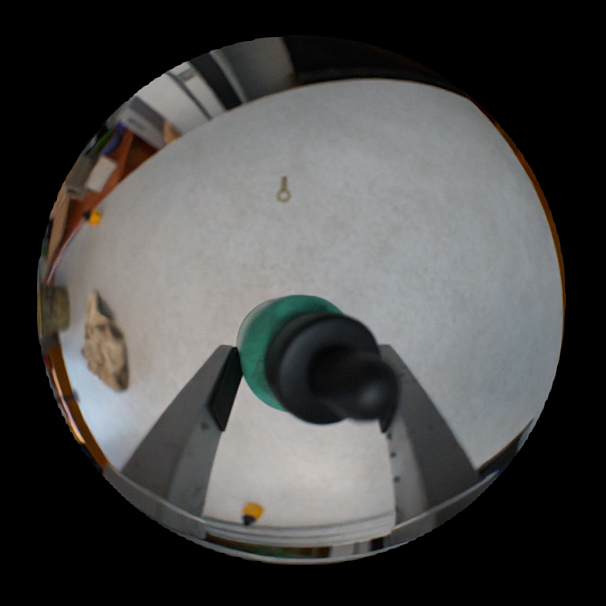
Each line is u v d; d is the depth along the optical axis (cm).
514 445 26.6
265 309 9.0
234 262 40.6
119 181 51.8
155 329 43.3
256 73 72.3
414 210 36.2
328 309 9.4
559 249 51.1
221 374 7.7
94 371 42.0
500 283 33.4
